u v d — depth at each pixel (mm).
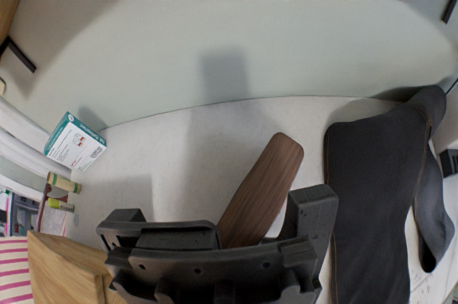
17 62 67
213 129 226
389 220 132
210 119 232
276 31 136
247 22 130
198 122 234
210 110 237
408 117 112
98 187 232
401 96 174
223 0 110
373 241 131
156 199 207
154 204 205
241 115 225
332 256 142
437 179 106
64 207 203
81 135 198
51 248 96
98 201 223
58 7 60
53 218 1331
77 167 233
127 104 226
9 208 530
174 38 142
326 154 178
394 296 81
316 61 164
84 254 129
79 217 221
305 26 126
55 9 59
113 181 229
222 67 182
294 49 154
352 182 152
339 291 121
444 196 99
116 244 56
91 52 128
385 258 115
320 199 53
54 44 92
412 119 107
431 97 92
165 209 200
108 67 155
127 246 58
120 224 56
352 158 151
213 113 234
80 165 235
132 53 148
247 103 230
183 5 111
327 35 129
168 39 142
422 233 99
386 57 123
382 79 158
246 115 224
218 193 196
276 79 198
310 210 54
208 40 148
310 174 184
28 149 515
